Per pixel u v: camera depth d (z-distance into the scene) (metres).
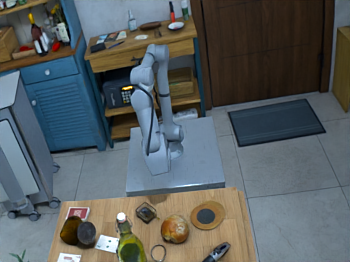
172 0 2.352
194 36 2.133
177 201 1.265
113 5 2.486
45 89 2.639
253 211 1.909
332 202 1.716
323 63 2.244
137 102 1.162
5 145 2.131
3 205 2.538
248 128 2.424
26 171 2.237
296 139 2.170
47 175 2.533
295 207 1.805
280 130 2.281
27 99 2.528
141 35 2.370
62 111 2.706
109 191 2.487
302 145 2.110
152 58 1.222
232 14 2.287
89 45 2.552
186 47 2.196
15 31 2.780
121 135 2.752
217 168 1.380
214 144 1.489
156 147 1.143
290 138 2.195
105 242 1.244
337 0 1.996
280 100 2.518
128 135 2.729
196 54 2.206
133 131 1.772
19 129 2.182
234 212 1.130
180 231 1.106
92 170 2.726
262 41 2.329
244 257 0.993
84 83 2.512
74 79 2.515
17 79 2.342
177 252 1.104
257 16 2.241
